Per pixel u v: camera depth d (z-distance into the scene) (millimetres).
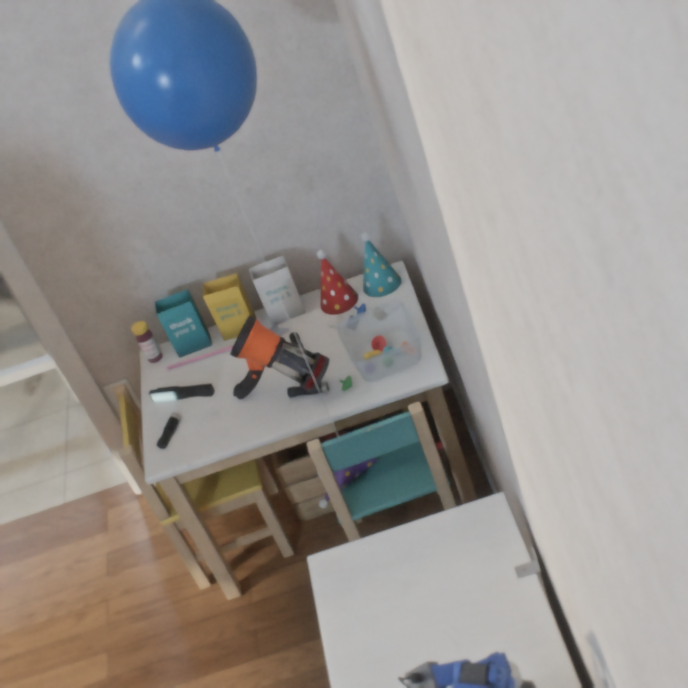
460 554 1877
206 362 2798
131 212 2708
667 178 383
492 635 1744
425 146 1352
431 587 1845
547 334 831
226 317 2793
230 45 1791
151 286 2845
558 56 484
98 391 3006
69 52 2447
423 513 2892
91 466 3413
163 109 1790
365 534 2897
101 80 2496
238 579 2910
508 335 1130
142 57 1760
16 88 2476
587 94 455
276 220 2786
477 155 881
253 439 2538
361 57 2131
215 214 2749
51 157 2589
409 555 1907
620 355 576
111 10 2406
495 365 1437
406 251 2905
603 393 670
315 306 2838
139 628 2885
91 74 2484
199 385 2696
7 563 3206
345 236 2847
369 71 2020
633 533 743
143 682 2755
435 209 1551
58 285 2799
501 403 1565
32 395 3772
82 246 2743
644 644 889
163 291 2860
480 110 778
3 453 3586
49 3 2376
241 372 2728
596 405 713
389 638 1795
